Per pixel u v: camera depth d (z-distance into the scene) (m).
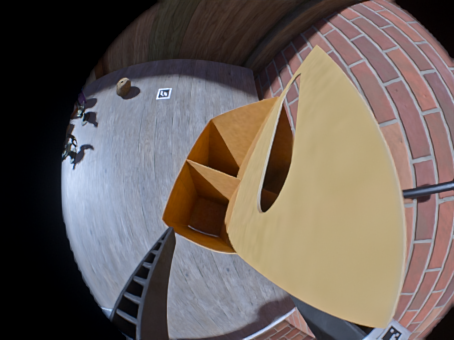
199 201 0.231
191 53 0.384
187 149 0.350
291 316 0.735
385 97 0.232
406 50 0.097
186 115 0.350
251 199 0.061
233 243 0.069
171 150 0.317
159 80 0.268
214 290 0.320
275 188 0.223
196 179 0.154
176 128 0.328
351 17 0.153
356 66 0.261
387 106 0.237
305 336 0.576
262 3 0.185
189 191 0.160
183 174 0.118
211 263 0.341
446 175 0.129
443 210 0.137
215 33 0.315
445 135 0.113
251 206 0.056
